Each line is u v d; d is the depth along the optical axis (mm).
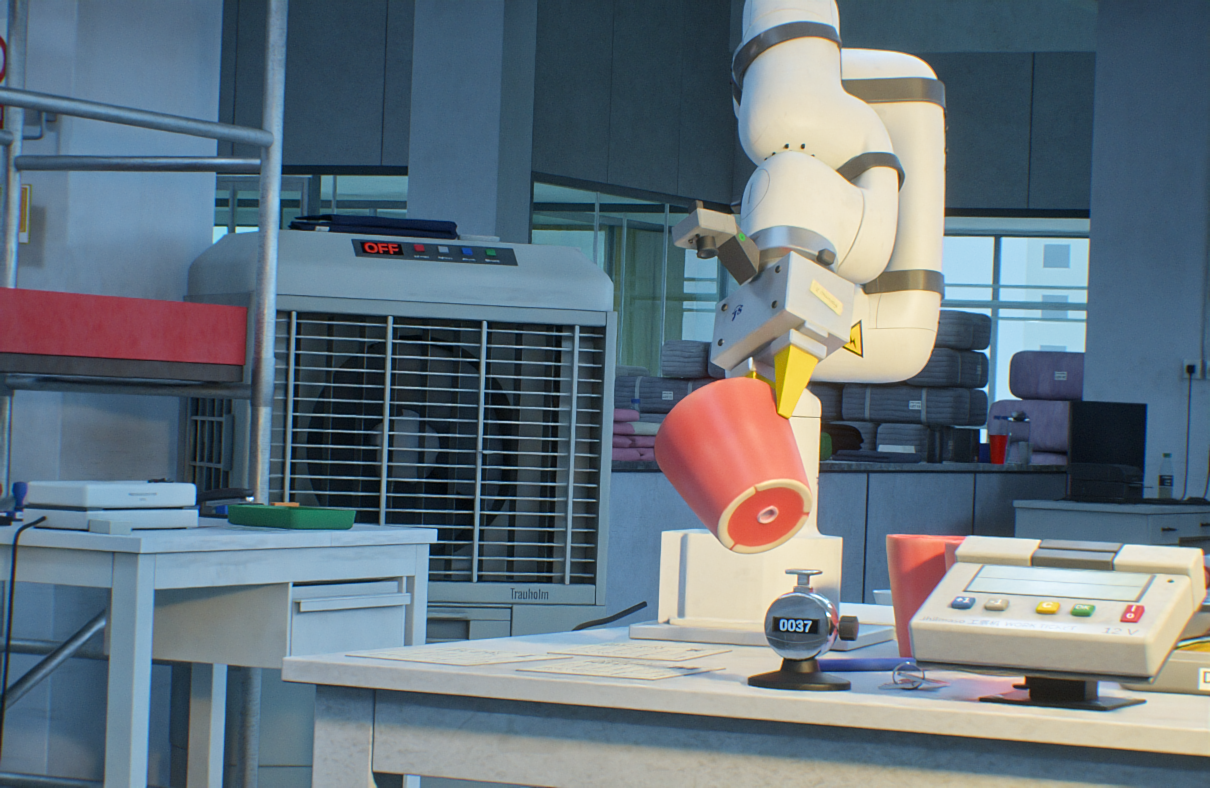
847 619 2448
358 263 7686
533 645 2780
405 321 7837
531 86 24653
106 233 7908
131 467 8031
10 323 6489
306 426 7765
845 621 2446
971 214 26944
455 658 2586
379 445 7885
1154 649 2313
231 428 7656
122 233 7965
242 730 7227
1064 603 2370
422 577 6595
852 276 2774
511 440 7924
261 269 7227
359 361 7771
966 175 26967
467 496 7801
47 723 7772
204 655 6238
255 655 6193
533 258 7878
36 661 7786
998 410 21683
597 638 2895
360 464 7740
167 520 6053
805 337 2669
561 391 7945
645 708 2426
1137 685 2544
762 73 2834
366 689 2542
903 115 2952
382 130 24822
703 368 22456
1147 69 16457
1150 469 16415
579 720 2467
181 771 7935
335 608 6277
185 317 7019
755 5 2899
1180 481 16352
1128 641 2312
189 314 7032
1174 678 2532
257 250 7244
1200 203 16335
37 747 7781
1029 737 2306
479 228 24295
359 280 7680
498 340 7924
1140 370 16445
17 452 7818
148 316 6899
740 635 2875
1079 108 26588
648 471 12882
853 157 2818
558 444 7944
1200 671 2524
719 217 2697
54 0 7798
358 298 7682
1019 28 26636
